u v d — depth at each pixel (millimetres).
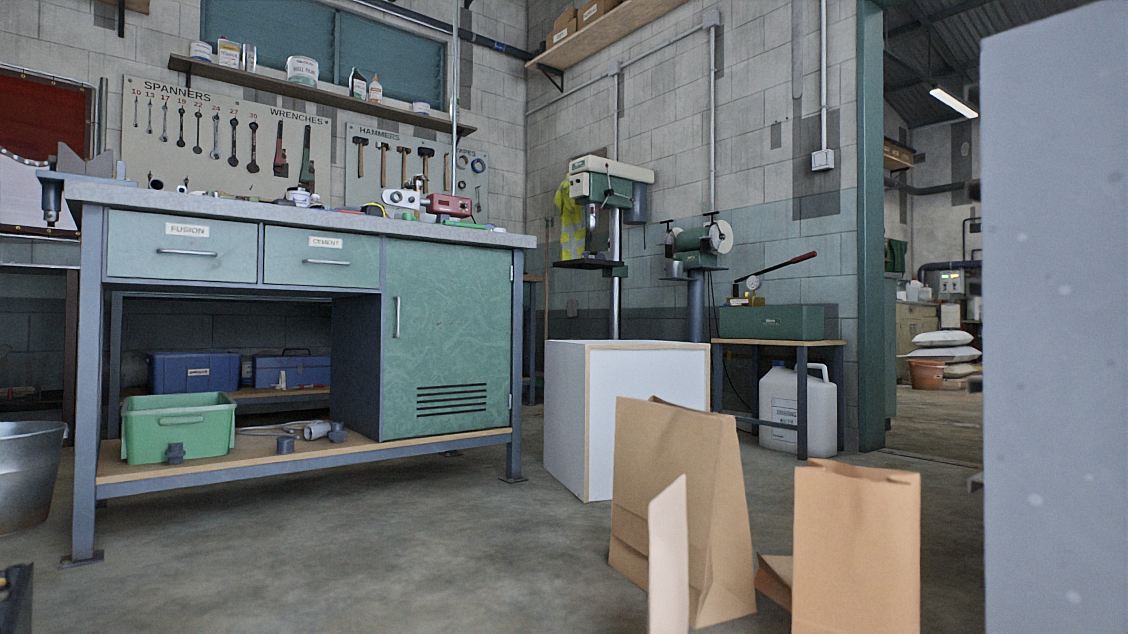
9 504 1499
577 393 1887
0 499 1484
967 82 7150
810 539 893
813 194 2795
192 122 3344
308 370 3342
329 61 3904
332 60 3950
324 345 3792
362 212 1823
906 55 7148
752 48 3085
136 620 1081
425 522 1626
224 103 3444
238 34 3625
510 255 2076
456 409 1936
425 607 1140
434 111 4295
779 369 2658
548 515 1695
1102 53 712
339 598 1174
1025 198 769
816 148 2789
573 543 1480
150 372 2907
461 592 1205
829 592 873
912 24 6590
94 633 1035
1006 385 781
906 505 818
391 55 4172
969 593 1221
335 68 3914
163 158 3256
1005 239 786
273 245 1596
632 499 1282
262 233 1583
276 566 1325
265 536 1510
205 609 1124
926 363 5109
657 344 1898
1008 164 785
